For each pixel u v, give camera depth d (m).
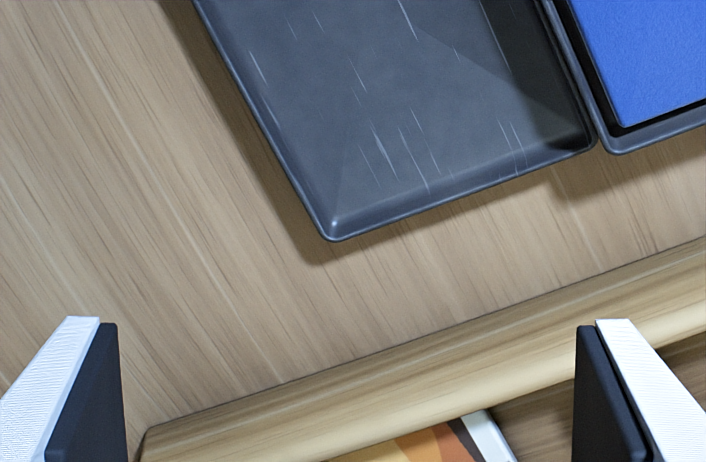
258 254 0.363
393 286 0.372
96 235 0.356
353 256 0.366
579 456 0.150
